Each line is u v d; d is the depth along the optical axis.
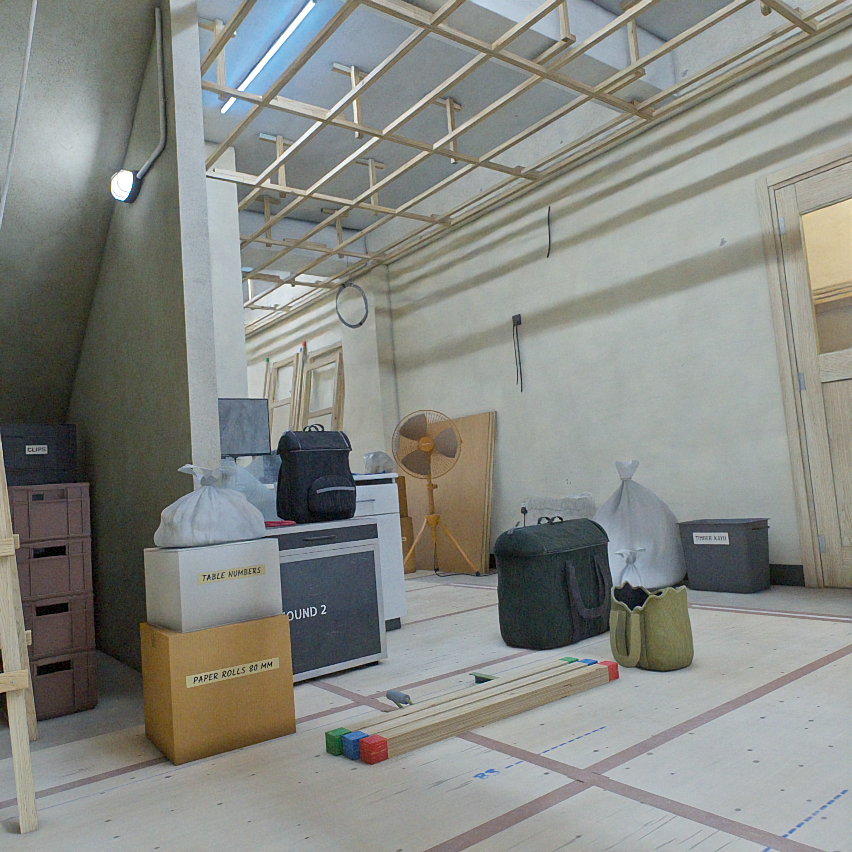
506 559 2.893
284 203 5.859
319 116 3.807
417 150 5.122
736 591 3.654
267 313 7.788
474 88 4.372
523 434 5.284
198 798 1.630
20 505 2.382
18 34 2.538
